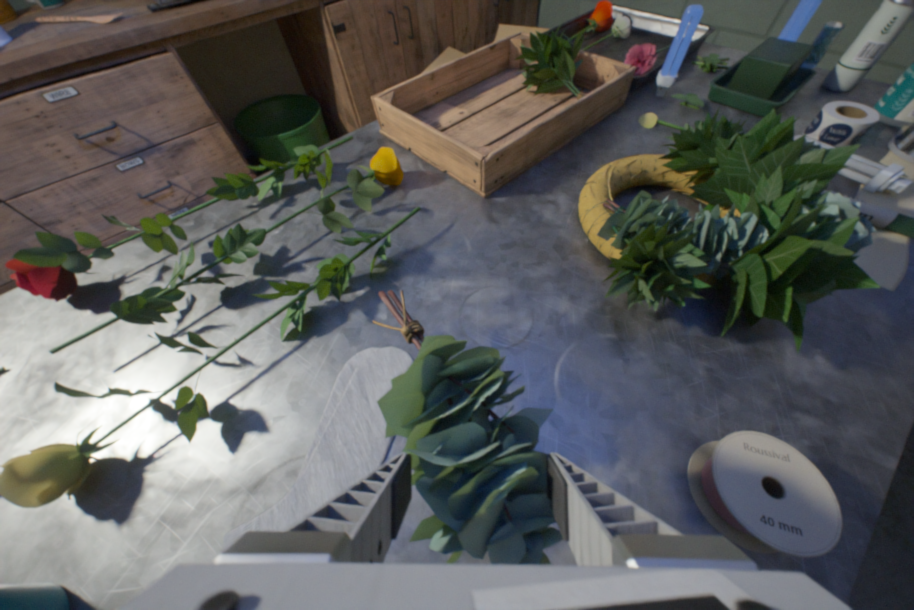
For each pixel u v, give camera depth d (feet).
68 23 3.795
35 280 1.428
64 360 1.413
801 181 1.406
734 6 5.174
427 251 1.668
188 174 4.687
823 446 1.113
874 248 1.560
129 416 1.155
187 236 1.806
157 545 1.038
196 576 0.223
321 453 1.148
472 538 0.446
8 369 1.402
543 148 1.971
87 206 4.201
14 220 3.876
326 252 1.695
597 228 1.537
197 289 1.597
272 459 1.160
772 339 1.330
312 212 1.700
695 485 1.059
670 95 2.420
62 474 1.042
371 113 5.999
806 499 0.913
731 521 0.982
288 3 4.360
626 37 2.948
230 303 1.542
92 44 3.527
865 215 1.613
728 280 1.421
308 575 0.221
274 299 1.544
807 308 1.402
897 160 1.896
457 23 6.110
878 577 3.151
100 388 1.336
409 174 2.022
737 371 1.264
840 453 1.100
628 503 0.364
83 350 1.436
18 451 1.216
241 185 1.794
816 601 0.200
